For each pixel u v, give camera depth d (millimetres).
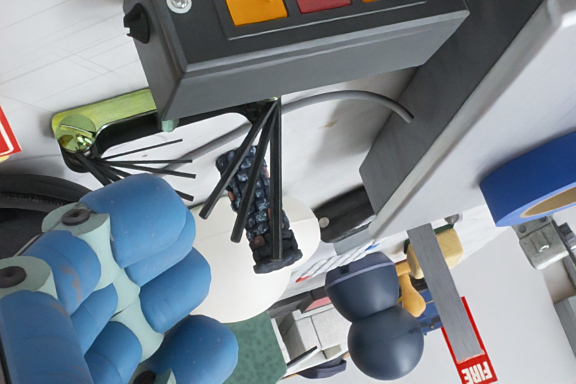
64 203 401
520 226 732
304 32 288
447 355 2606
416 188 502
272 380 1001
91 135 380
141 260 165
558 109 430
